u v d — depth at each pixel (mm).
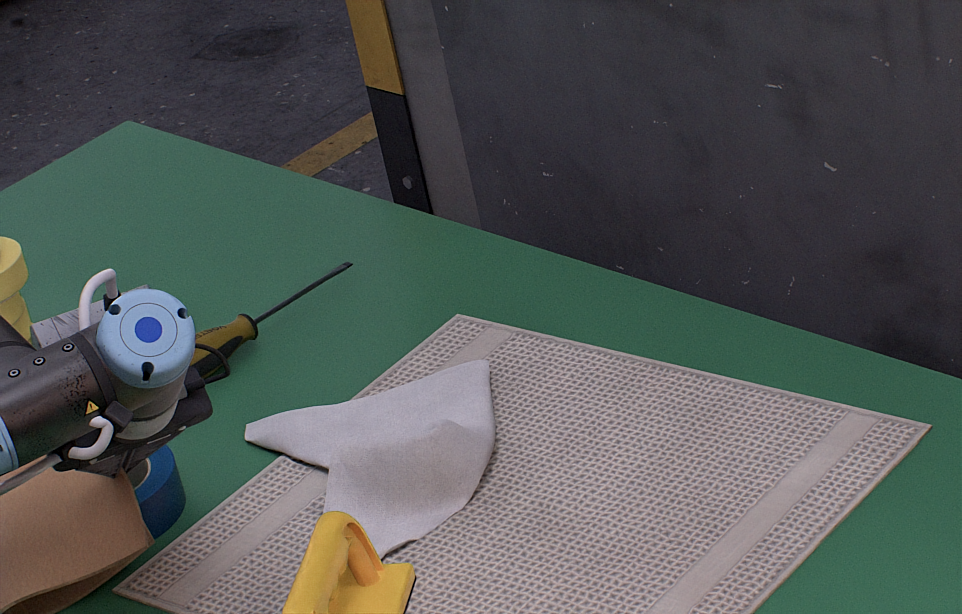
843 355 2081
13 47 5087
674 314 2186
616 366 2128
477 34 2495
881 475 1927
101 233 2524
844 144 2215
